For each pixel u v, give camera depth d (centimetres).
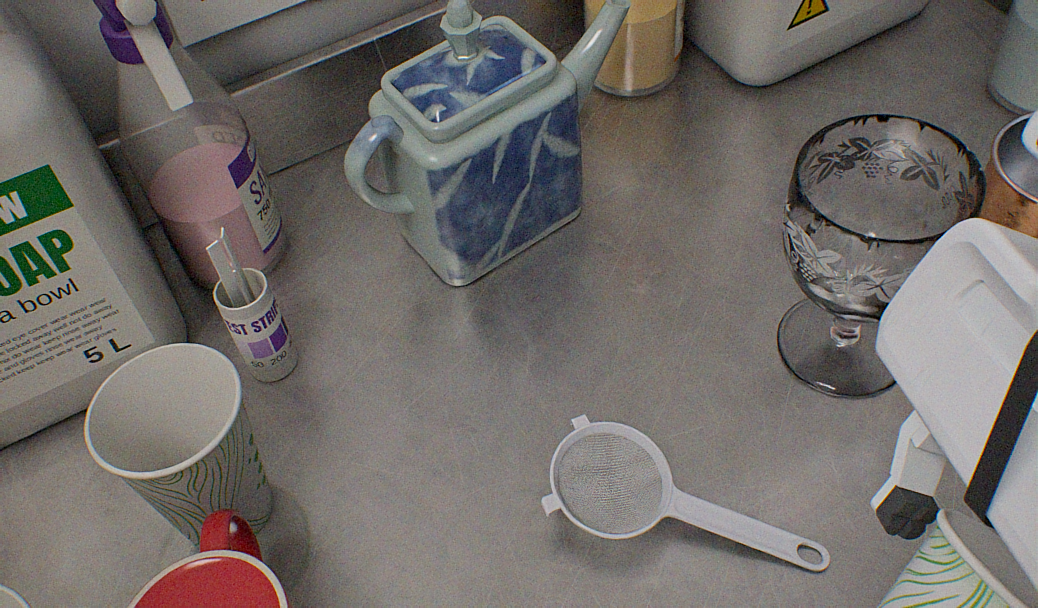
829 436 59.7
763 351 63.9
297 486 61.1
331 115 77.7
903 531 41.6
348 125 79.2
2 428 63.2
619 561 56.1
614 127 78.3
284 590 46.6
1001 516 35.1
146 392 55.8
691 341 64.9
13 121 51.0
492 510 58.8
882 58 80.0
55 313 59.4
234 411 51.5
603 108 79.8
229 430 51.1
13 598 46.6
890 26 81.4
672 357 64.3
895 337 42.3
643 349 64.9
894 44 80.9
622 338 65.6
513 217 67.7
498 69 62.1
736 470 58.9
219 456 51.7
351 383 65.5
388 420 63.4
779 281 67.2
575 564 56.2
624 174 75.0
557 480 56.9
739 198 72.3
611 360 64.6
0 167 51.9
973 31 80.9
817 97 78.0
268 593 46.7
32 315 58.7
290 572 57.7
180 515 54.3
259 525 59.1
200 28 69.3
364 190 62.9
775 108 77.7
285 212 76.0
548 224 70.8
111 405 54.1
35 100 51.7
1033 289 35.3
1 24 53.0
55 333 60.3
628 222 71.9
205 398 57.5
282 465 62.2
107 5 53.8
